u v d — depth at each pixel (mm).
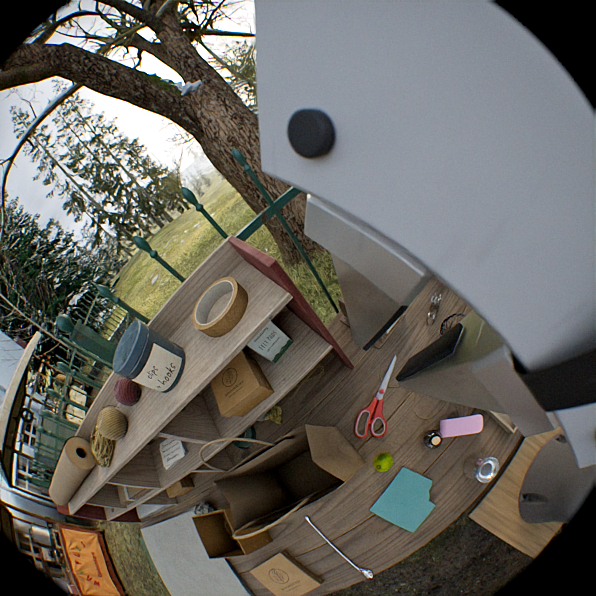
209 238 4253
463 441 250
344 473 206
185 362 286
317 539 251
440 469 244
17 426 1512
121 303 513
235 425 367
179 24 545
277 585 157
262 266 261
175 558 252
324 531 262
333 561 192
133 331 246
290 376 378
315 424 453
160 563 228
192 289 338
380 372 450
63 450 202
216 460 441
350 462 282
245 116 1168
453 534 312
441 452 266
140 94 755
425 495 219
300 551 238
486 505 131
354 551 197
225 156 1341
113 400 323
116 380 314
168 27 471
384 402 403
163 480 343
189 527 344
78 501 195
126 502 301
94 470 243
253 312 272
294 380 369
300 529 284
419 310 479
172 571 202
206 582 174
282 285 258
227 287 320
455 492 189
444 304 445
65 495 172
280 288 272
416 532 171
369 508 263
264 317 257
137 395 288
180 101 935
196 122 1105
